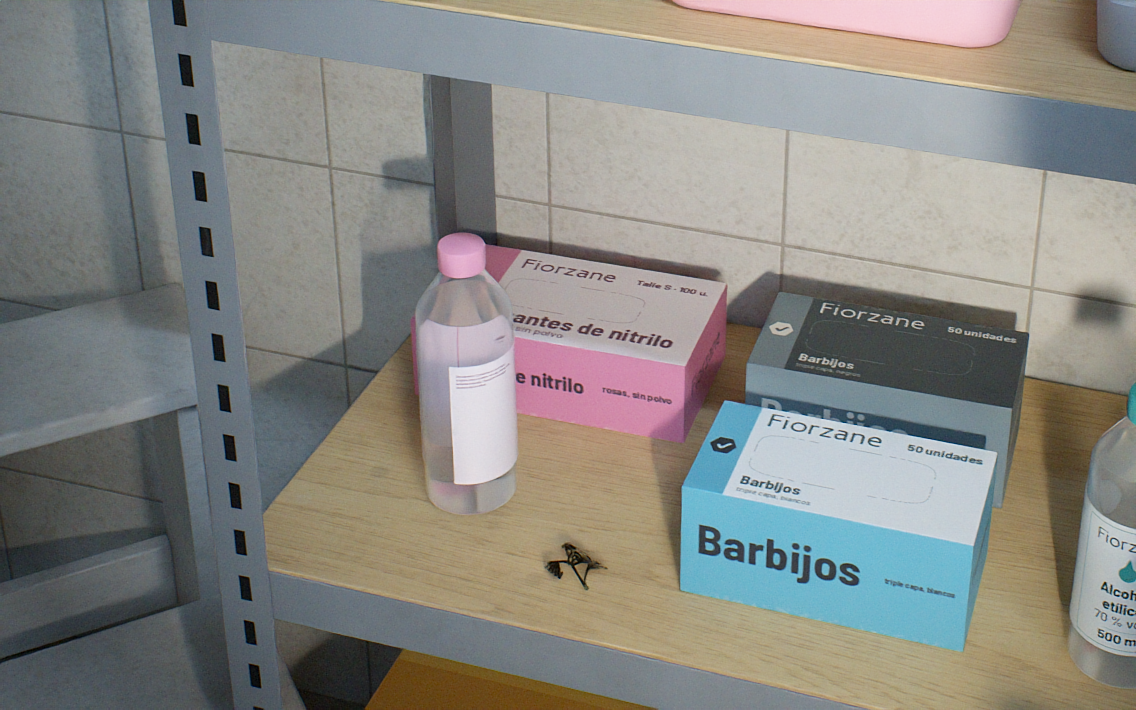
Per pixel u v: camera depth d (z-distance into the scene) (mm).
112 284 1729
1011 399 1303
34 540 1911
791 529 1199
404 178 1581
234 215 1652
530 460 1369
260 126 1601
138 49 1603
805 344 1357
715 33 1006
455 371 1252
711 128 1472
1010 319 1469
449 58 1041
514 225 1569
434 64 1046
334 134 1582
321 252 1641
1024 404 1446
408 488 1338
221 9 1072
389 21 1042
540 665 1225
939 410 1310
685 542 1229
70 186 1692
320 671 1873
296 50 1069
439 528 1300
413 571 1260
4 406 1526
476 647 1235
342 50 1060
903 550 1181
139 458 1817
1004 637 1217
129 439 1810
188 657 1605
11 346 1601
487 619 1224
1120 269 1422
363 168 1588
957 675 1185
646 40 1001
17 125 1678
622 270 1475
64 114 1657
